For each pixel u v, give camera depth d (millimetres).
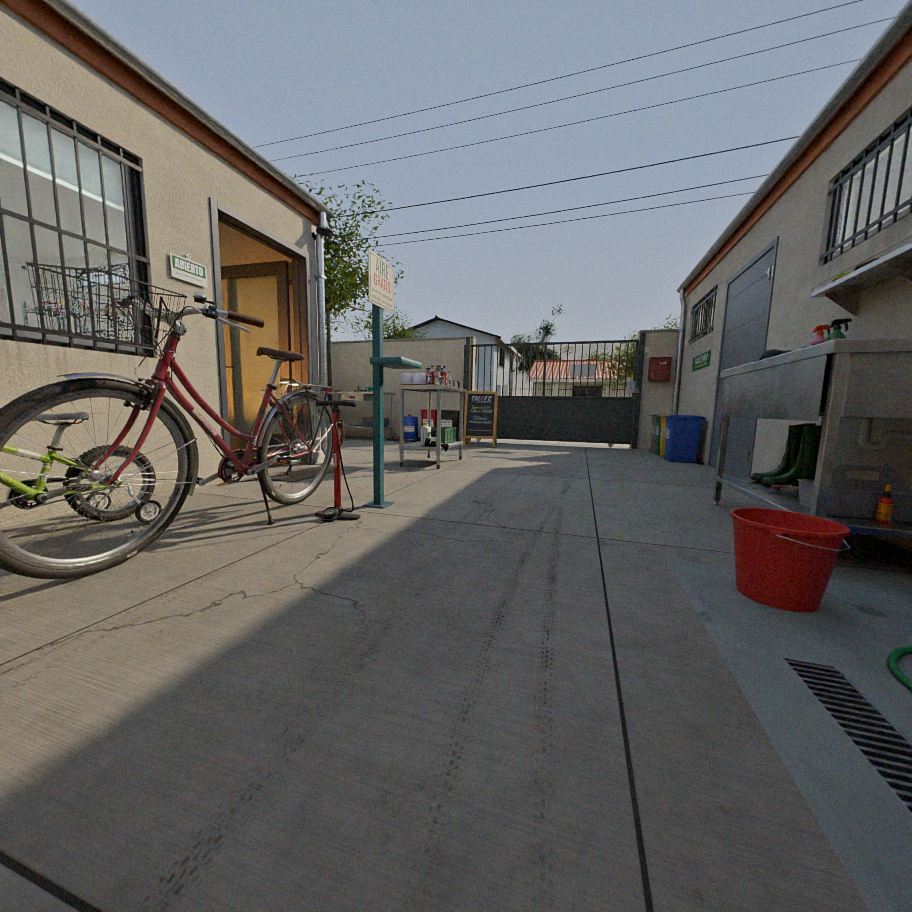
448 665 941
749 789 645
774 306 3246
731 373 2401
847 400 1480
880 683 902
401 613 1173
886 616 1205
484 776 659
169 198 2541
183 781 640
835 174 2533
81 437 2164
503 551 1700
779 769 683
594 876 521
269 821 581
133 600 1218
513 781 651
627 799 625
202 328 2812
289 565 1507
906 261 1787
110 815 585
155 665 920
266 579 1383
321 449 4146
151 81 2314
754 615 1195
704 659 983
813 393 1553
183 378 1575
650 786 647
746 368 2186
